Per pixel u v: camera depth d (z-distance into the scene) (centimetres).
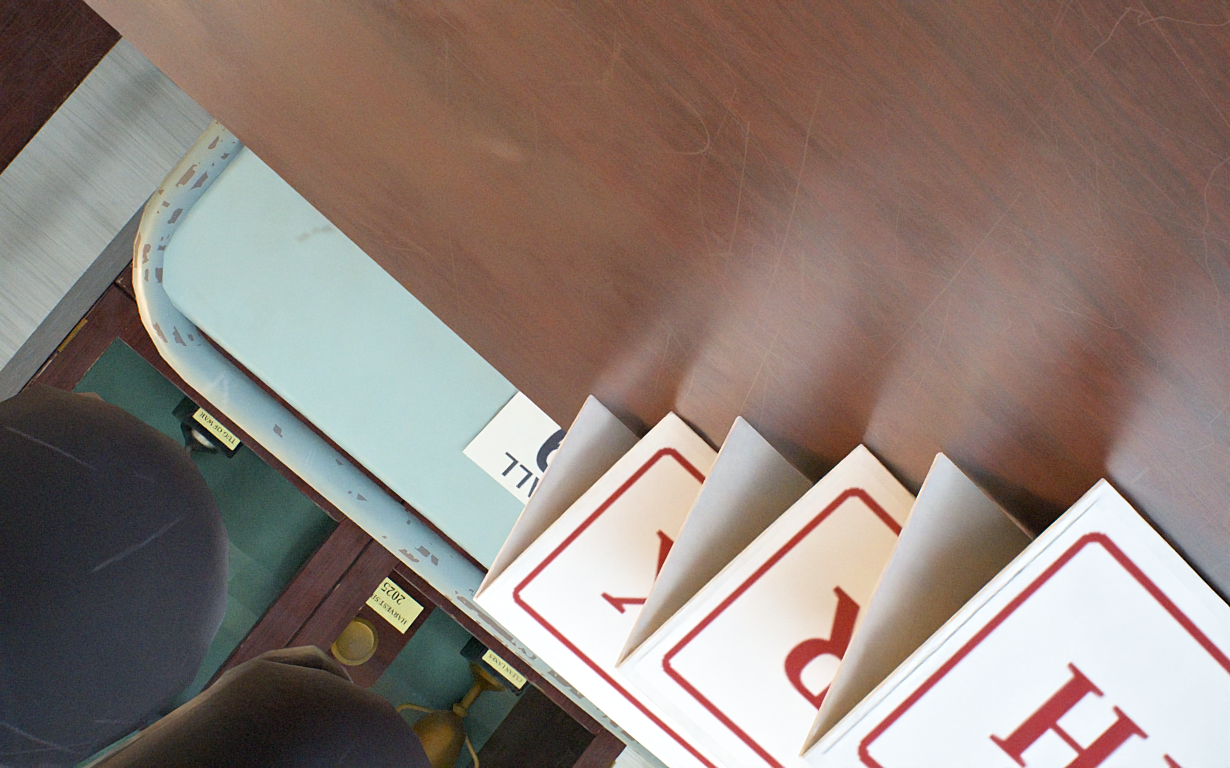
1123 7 24.1
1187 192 26.9
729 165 37.9
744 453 52.7
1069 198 29.4
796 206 37.3
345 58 49.4
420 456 98.7
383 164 56.0
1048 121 27.9
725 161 37.8
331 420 98.0
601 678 60.1
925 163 31.9
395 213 60.1
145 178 286.8
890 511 48.1
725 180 38.7
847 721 39.4
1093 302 32.0
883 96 30.8
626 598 59.3
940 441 43.4
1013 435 39.9
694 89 35.8
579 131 42.1
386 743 9.7
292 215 95.0
